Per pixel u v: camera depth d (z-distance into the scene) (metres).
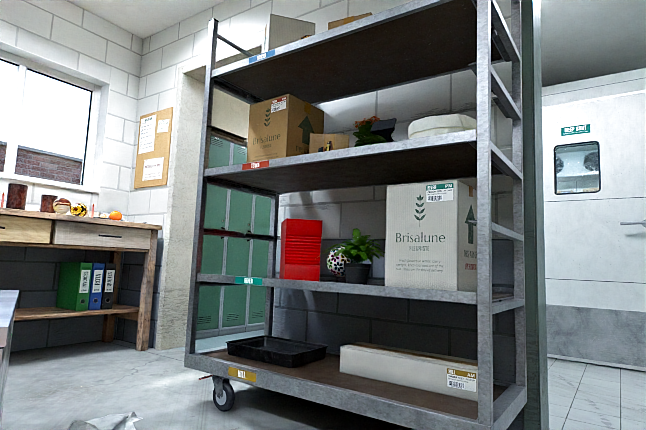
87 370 2.447
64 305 2.893
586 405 2.173
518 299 1.617
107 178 3.392
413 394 1.497
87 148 3.407
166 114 3.341
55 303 3.054
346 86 2.150
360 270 1.791
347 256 1.993
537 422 1.654
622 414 2.059
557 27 3.277
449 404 1.403
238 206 3.937
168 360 2.757
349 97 2.362
